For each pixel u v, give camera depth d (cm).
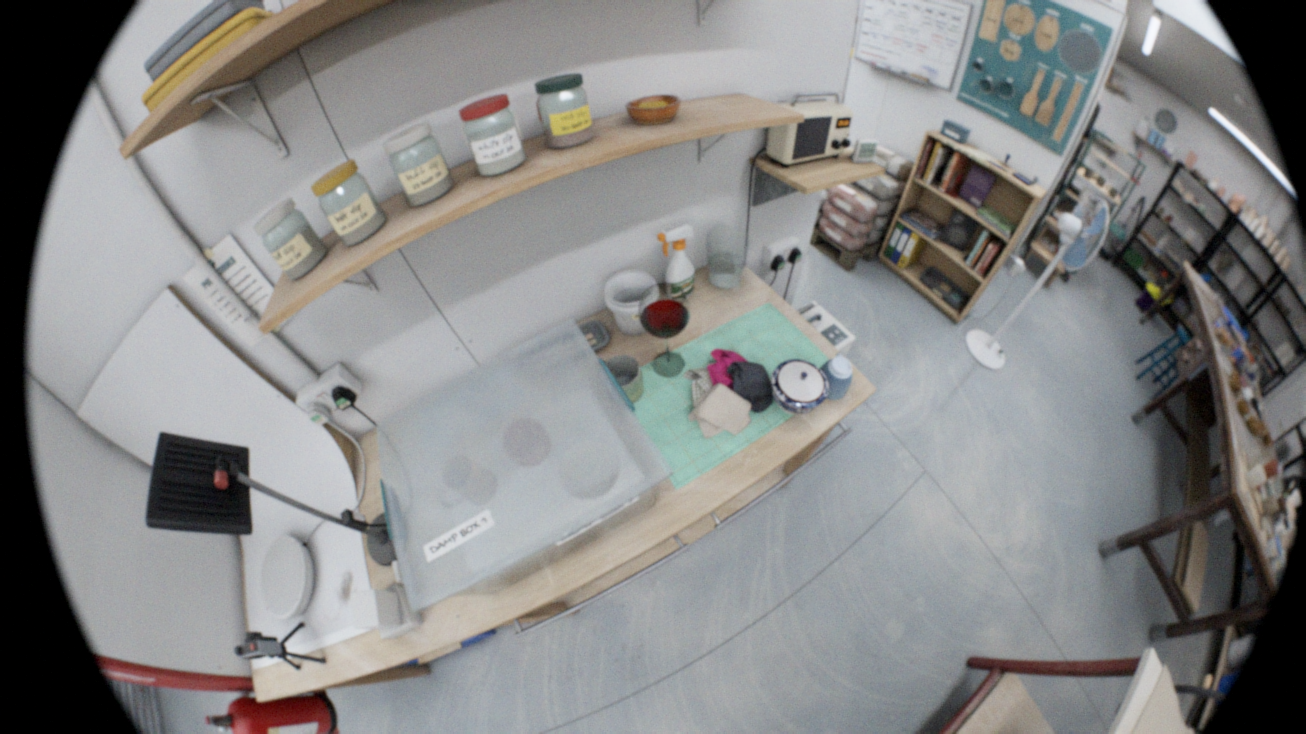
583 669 102.7
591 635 110.7
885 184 182.8
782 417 75.0
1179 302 171.1
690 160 76.1
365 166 40.5
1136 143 161.5
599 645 108.5
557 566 58.6
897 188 183.5
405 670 84.1
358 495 65.2
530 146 50.6
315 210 39.1
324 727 44.6
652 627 112.6
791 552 126.6
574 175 64.8
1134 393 145.6
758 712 90.7
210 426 40.2
